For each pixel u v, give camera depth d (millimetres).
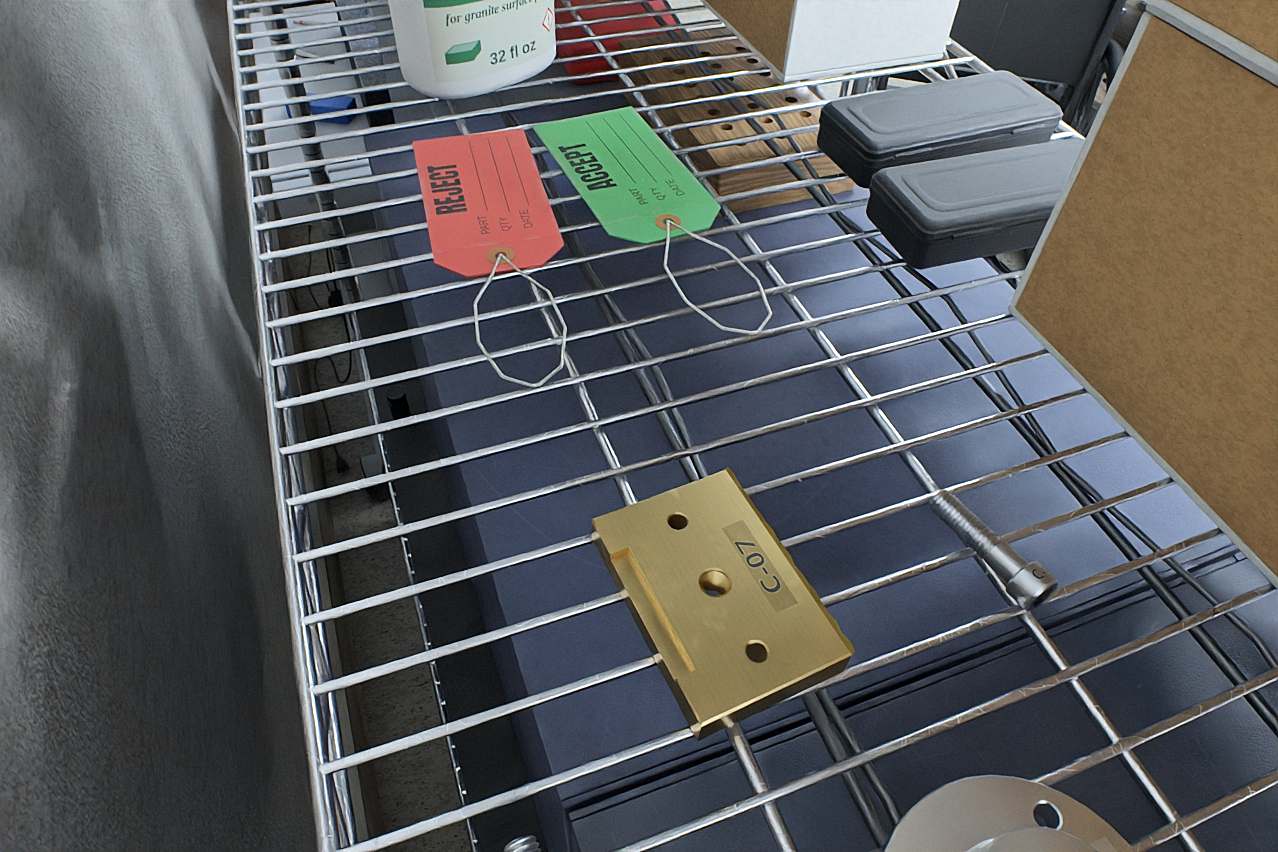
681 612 250
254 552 998
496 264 374
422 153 435
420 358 611
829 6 472
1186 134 264
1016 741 297
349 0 1391
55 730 432
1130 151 286
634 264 519
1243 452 274
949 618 362
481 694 884
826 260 527
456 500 653
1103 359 321
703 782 286
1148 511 403
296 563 273
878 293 507
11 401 480
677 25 550
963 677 313
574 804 308
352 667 1492
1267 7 226
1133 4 3083
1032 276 346
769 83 597
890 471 415
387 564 1652
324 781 227
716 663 239
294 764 914
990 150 437
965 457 423
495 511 393
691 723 236
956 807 217
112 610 546
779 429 318
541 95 694
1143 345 302
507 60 472
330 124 1313
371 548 1675
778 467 415
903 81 3061
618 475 303
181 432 821
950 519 283
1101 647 323
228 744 709
